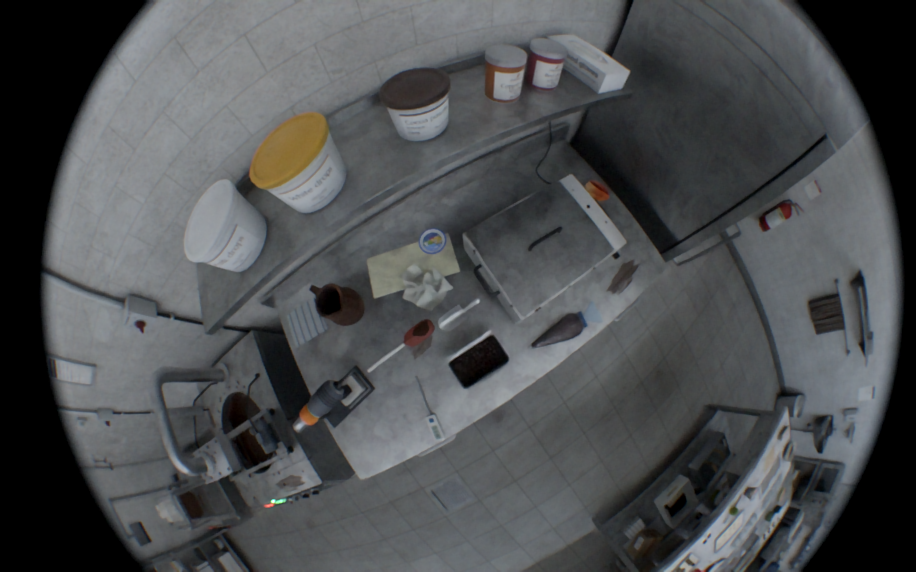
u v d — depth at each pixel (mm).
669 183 754
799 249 995
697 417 1520
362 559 1258
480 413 783
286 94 322
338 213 399
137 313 283
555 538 1334
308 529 1306
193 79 148
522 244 765
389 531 1359
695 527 1007
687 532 1009
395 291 876
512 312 766
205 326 351
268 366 787
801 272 1028
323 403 592
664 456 1460
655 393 1598
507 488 1467
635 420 1556
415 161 422
